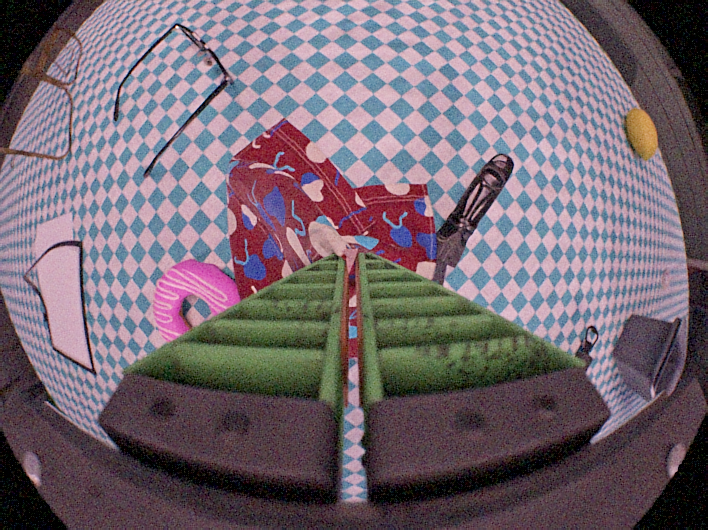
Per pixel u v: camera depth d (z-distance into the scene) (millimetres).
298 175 253
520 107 258
